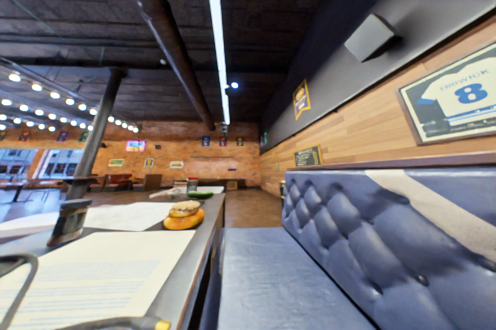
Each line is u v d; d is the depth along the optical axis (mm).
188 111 5994
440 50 898
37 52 3074
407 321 217
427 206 218
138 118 6113
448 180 200
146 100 5138
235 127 7408
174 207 303
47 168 6443
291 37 2694
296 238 582
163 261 180
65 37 2684
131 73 3370
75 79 3972
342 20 1734
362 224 331
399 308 230
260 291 348
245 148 7067
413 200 236
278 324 274
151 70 3270
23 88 4403
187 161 6717
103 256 190
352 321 278
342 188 415
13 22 2426
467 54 782
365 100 1404
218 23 1538
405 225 241
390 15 1201
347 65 1650
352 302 319
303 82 2666
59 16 2362
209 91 4561
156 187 5963
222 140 7121
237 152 6980
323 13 2105
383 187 286
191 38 2750
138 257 188
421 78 973
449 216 194
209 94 4430
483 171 178
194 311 526
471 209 177
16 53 3101
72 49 2999
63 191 4984
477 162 196
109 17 2377
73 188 2410
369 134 1359
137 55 3152
